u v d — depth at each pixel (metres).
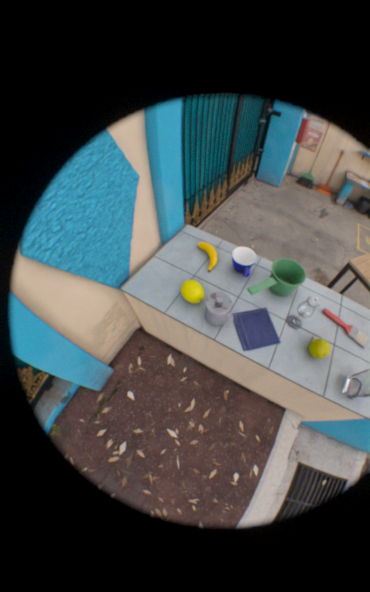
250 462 0.782
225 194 2.254
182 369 0.959
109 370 0.865
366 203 2.718
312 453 0.979
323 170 2.925
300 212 2.588
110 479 0.672
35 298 0.438
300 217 2.517
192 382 0.932
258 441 0.830
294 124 2.098
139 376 0.913
